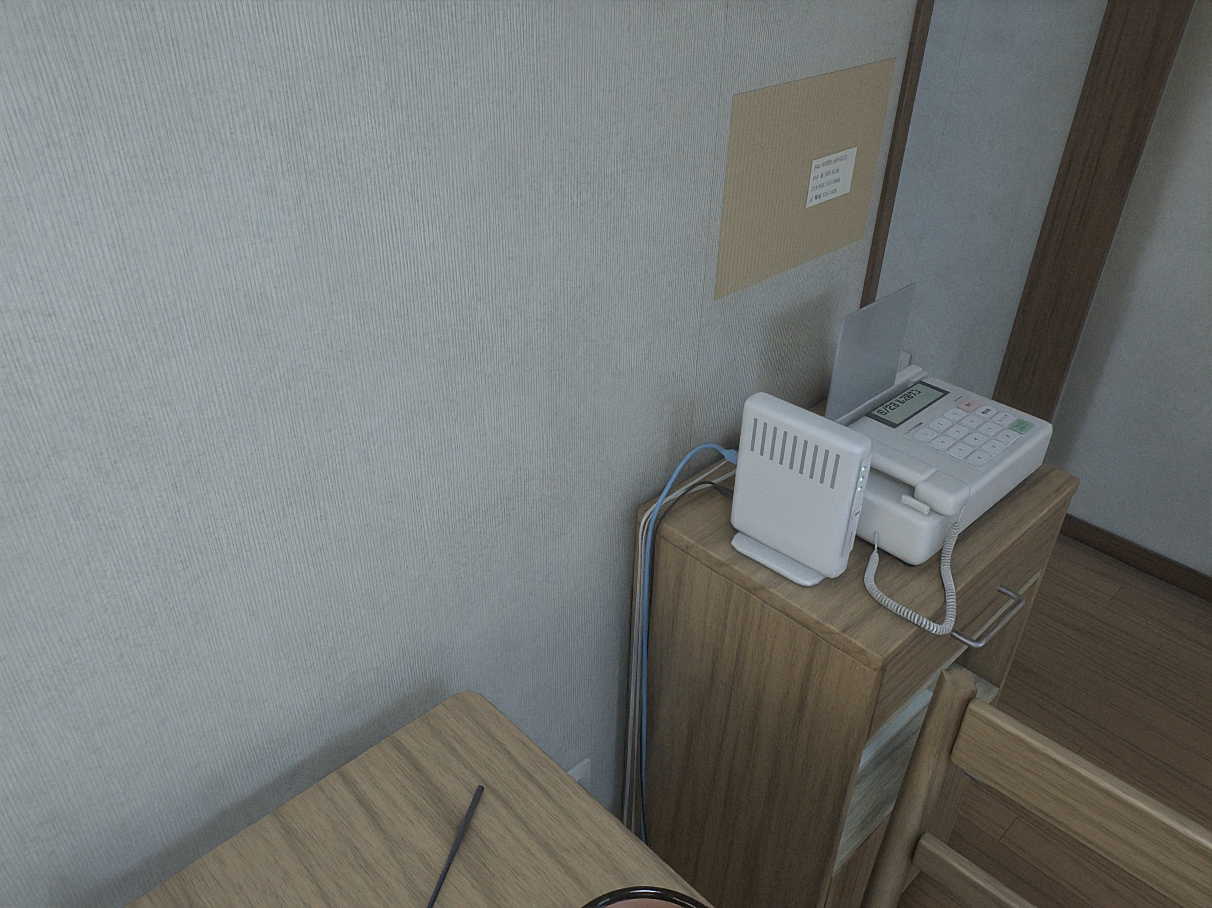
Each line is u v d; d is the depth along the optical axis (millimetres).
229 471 705
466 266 782
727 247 1026
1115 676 1914
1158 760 1741
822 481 926
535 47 741
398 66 666
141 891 817
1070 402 2172
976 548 1038
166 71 563
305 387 721
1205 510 2046
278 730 852
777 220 1072
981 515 1090
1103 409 2123
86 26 525
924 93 2150
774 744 1069
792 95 996
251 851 781
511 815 813
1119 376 2070
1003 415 1141
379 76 659
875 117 1126
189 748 788
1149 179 1886
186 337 638
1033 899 1507
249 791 858
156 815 793
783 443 941
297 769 890
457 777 845
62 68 526
